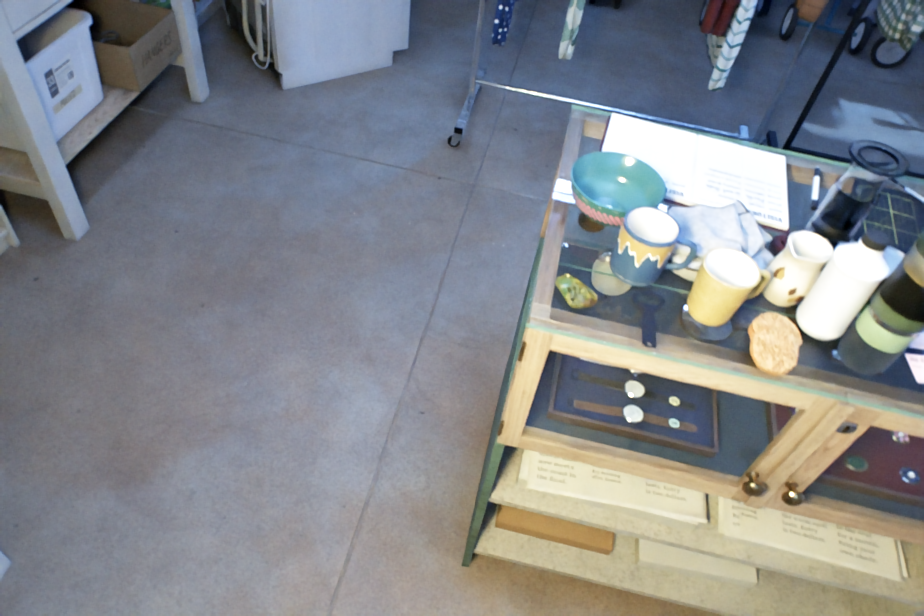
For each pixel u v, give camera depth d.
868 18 3.591
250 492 1.703
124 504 1.646
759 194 1.182
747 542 1.361
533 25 3.519
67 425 1.764
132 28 2.540
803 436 0.999
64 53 2.076
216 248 2.235
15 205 2.258
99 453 1.724
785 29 3.697
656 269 0.986
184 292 2.098
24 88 1.818
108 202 2.317
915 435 0.949
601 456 1.145
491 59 3.242
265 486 1.717
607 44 3.475
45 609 1.476
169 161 2.493
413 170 2.626
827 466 1.039
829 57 3.665
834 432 0.979
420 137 2.767
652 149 1.235
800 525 1.389
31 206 2.263
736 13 2.190
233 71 2.926
